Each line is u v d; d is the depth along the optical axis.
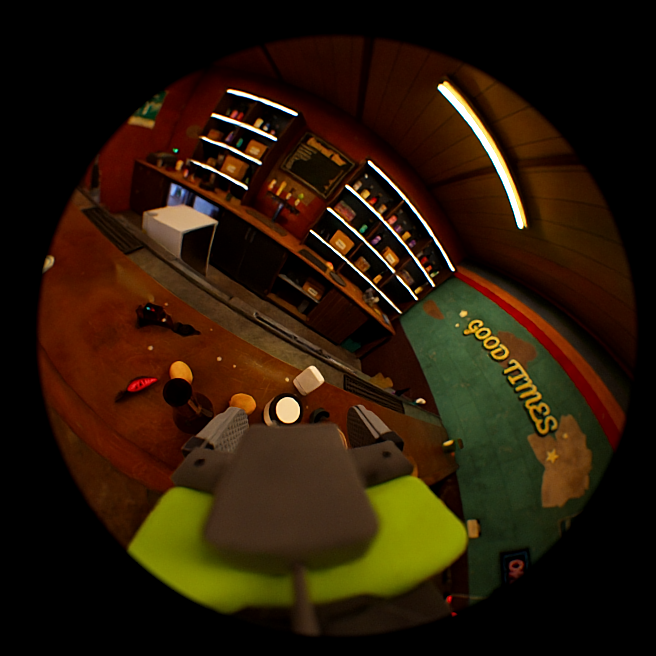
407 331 2.176
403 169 1.141
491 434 0.705
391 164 1.122
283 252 1.495
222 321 0.376
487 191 0.589
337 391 0.499
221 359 0.299
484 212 0.815
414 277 2.131
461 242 1.637
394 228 1.620
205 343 0.288
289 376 0.408
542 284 0.632
